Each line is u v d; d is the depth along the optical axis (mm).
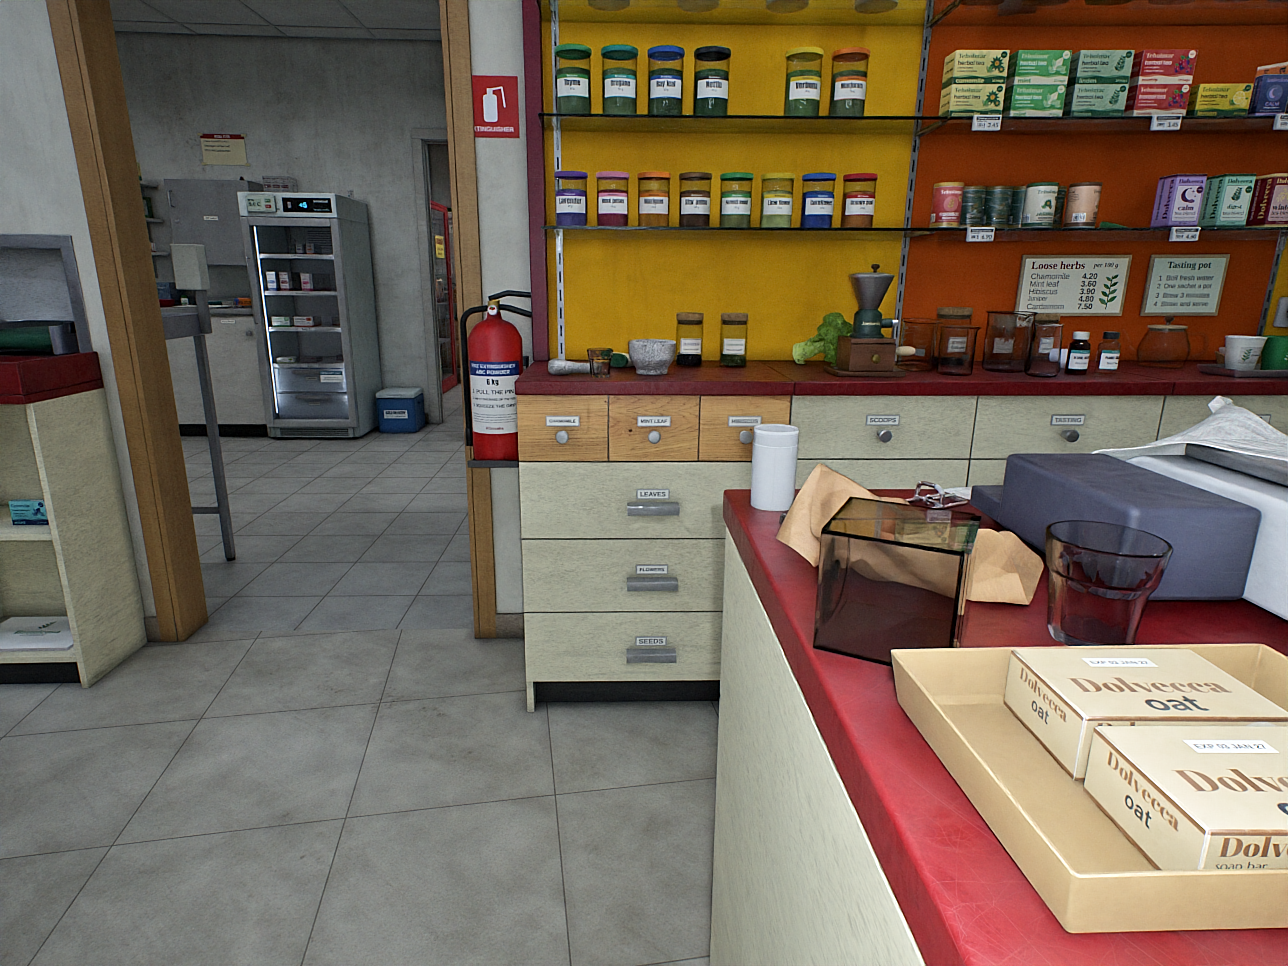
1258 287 2165
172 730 1919
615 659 1945
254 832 1572
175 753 1828
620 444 1799
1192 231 1911
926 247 2112
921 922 283
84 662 2097
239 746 1854
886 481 1840
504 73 1994
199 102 5251
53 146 2015
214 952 1299
